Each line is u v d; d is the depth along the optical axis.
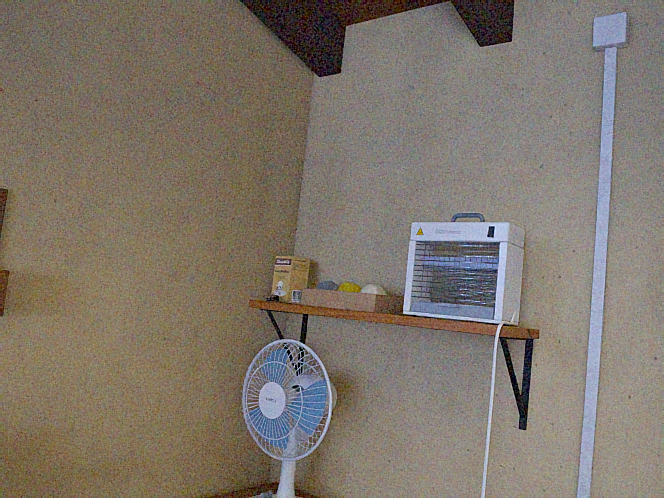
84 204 1.218
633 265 1.174
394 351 1.474
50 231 1.163
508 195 1.353
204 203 1.462
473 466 1.312
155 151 1.349
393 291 1.501
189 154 1.424
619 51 1.247
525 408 1.257
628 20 1.233
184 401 1.425
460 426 1.344
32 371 1.139
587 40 1.292
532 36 1.371
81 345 1.218
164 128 1.367
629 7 1.247
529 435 1.249
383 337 1.499
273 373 1.353
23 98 1.114
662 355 1.120
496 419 1.297
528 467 1.240
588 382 1.182
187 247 1.425
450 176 1.449
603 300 1.187
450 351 1.385
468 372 1.351
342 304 1.356
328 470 1.540
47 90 1.150
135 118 1.307
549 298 1.266
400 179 1.535
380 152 1.585
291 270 1.533
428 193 1.480
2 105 1.084
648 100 1.199
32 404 1.140
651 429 1.113
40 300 1.149
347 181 1.637
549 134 1.315
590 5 1.298
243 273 1.569
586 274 1.227
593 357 1.183
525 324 1.289
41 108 1.142
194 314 1.445
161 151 1.362
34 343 1.142
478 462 1.307
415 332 1.447
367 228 1.576
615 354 1.171
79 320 1.213
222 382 1.518
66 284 1.191
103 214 1.252
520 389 1.275
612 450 1.149
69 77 1.185
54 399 1.175
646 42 1.216
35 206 1.138
